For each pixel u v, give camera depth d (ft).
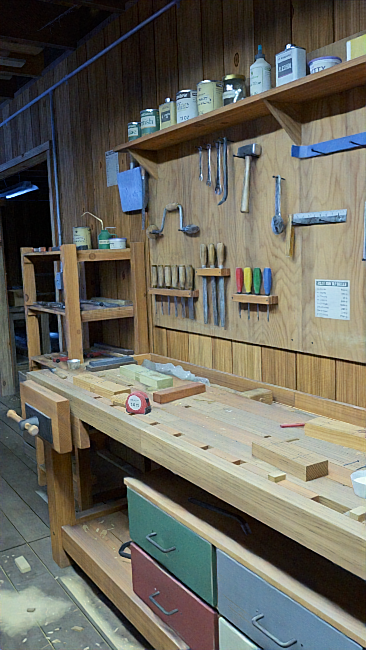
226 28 7.236
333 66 5.098
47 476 8.137
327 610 3.866
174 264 8.756
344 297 6.037
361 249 5.787
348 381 6.194
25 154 13.834
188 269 8.218
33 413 7.277
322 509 3.674
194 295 8.228
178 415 5.882
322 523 3.557
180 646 5.506
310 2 6.052
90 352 10.868
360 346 5.932
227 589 4.792
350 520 3.512
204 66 7.699
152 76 8.809
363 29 5.540
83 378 7.262
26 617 7.038
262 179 6.903
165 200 8.773
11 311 19.145
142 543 6.055
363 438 4.634
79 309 8.972
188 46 7.950
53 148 12.286
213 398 6.489
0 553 8.615
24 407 7.688
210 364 8.342
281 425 5.344
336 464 4.416
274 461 4.408
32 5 10.370
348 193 5.847
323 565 4.415
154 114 8.092
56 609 7.184
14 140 14.572
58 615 7.077
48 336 20.157
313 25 6.054
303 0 6.129
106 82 10.098
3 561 8.385
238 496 4.271
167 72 8.454
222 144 7.469
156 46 8.625
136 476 6.318
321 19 5.955
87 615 7.059
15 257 36.880
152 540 5.610
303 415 5.710
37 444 10.931
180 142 8.225
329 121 5.948
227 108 6.393
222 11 7.279
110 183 10.361
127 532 7.906
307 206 6.340
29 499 10.496
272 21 6.550
